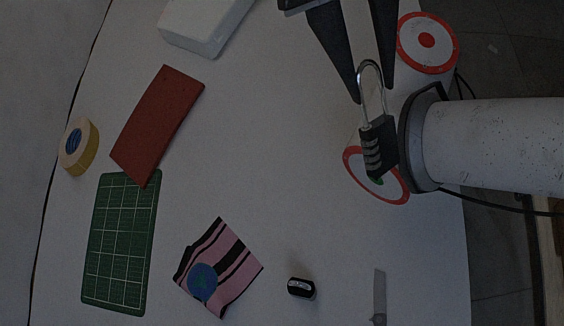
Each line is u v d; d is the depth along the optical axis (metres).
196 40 0.821
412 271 0.562
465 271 0.533
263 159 0.717
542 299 0.893
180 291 0.649
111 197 0.776
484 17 1.571
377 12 0.292
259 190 0.693
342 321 0.561
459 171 0.345
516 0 1.569
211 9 0.849
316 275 0.603
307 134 0.716
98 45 1.055
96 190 0.801
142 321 0.640
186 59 0.892
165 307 0.642
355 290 0.576
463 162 0.334
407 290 0.552
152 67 0.918
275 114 0.753
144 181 0.751
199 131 0.785
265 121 0.752
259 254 0.643
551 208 0.979
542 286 0.905
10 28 0.671
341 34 0.288
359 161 0.468
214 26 0.818
